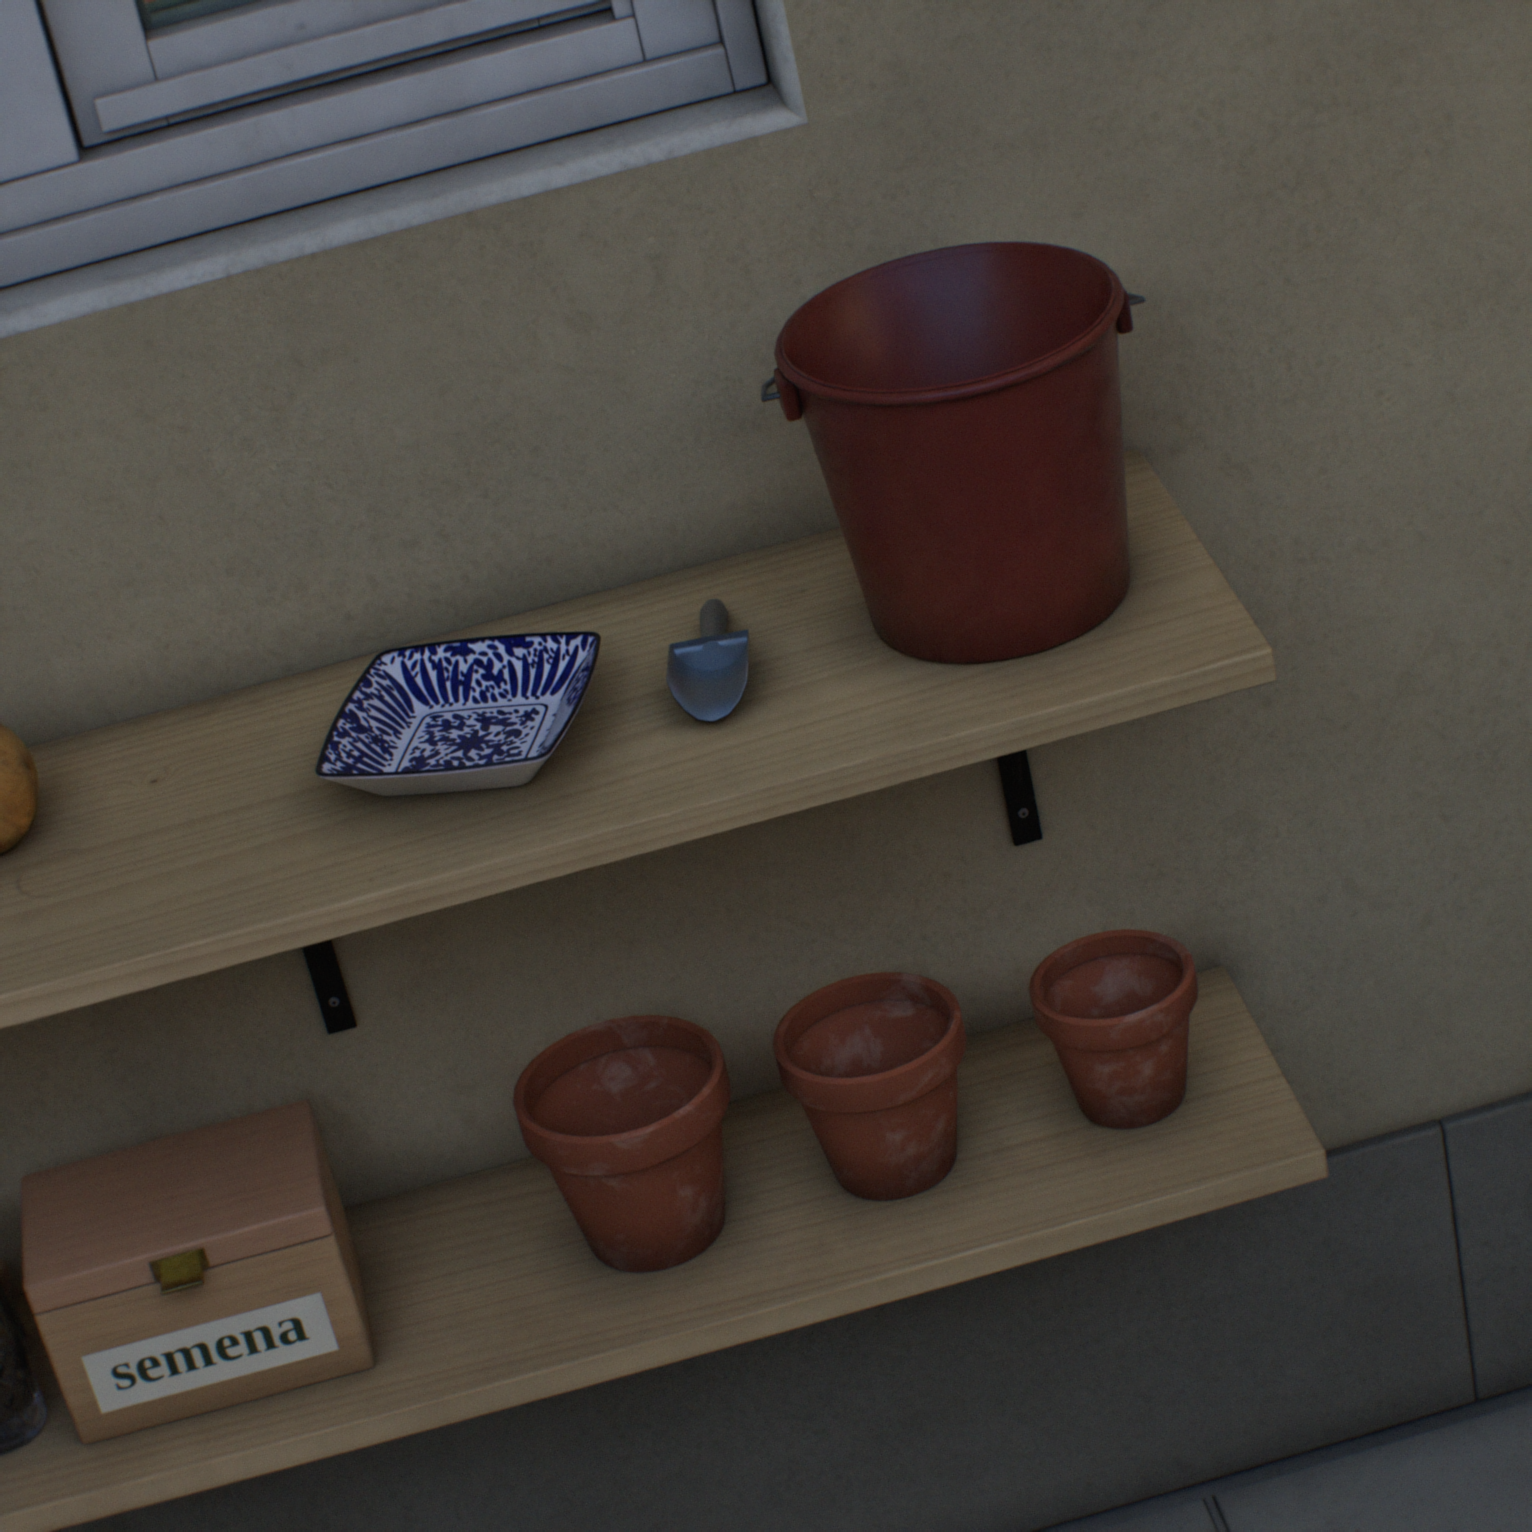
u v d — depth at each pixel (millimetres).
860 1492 2866
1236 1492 2907
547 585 2494
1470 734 2670
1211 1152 2536
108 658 2463
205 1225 2464
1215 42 2403
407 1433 2486
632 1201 2505
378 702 2383
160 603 2452
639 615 2461
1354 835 2691
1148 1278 2822
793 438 2477
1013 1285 2802
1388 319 2513
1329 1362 2889
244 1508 2774
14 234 2377
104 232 2382
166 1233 2465
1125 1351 2849
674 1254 2541
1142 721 2619
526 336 2413
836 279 2432
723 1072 2513
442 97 2392
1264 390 2521
